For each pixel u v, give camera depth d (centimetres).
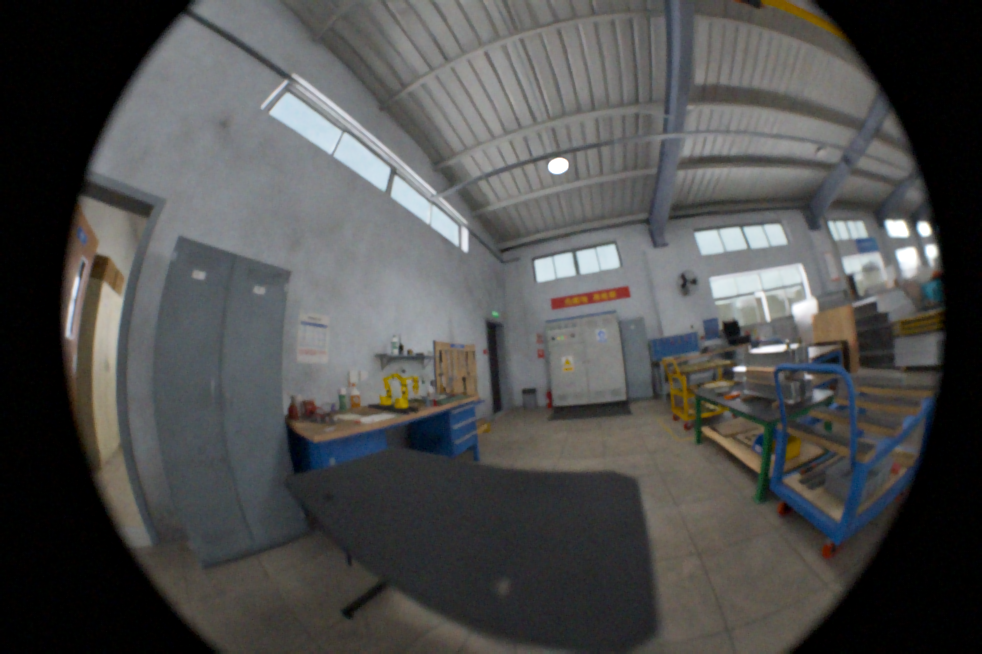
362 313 206.9
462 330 388.5
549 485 59.6
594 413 393.9
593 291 536.4
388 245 250.7
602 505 44.1
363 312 208.3
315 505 39.1
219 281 66.4
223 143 63.5
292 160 128.2
